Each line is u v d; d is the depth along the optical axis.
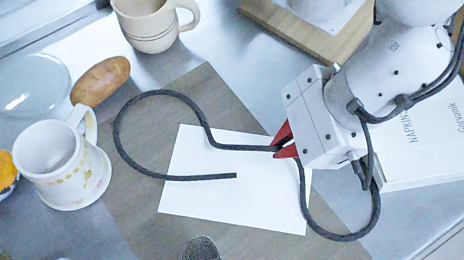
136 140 0.694
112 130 0.702
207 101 0.719
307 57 0.750
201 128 0.697
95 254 0.626
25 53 0.772
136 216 0.643
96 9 0.804
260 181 0.657
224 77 0.740
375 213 0.627
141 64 0.756
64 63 0.761
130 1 0.744
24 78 0.751
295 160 0.624
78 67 0.757
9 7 0.783
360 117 0.458
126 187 0.662
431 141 0.628
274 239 0.622
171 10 0.701
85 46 0.775
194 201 0.647
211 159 0.674
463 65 0.707
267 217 0.634
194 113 0.710
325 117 0.503
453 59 0.426
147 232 0.633
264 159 0.671
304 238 0.621
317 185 0.655
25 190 0.669
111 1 0.684
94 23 0.795
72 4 0.783
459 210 0.634
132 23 0.681
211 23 0.787
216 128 0.698
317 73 0.518
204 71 0.743
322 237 0.621
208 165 0.670
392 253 0.612
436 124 0.639
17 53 0.772
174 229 0.633
